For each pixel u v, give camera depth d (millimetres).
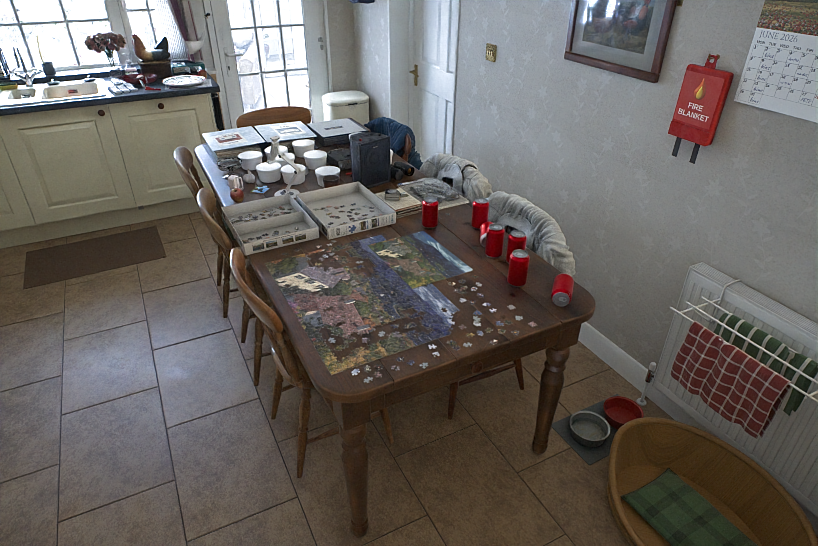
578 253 2731
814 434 1776
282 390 2324
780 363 1730
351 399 1479
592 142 2470
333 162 2827
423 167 2840
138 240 3742
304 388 1987
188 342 2835
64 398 2494
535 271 1999
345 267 2012
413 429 2350
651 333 2429
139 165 3734
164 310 3071
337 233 2199
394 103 4246
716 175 1974
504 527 1967
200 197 2255
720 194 1978
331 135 3114
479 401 2491
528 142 2871
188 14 3887
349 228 2216
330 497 2068
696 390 1850
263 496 2070
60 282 3307
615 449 2005
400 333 1690
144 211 3956
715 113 1879
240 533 1943
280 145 3009
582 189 2598
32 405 2457
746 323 1815
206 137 3038
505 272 1992
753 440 1982
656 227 2266
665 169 2160
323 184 2630
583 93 2448
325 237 2211
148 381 2591
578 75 2449
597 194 2519
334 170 2637
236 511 2016
